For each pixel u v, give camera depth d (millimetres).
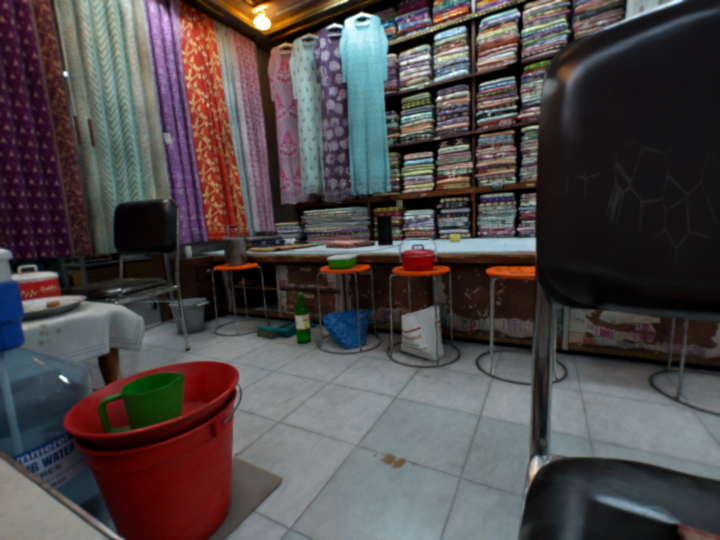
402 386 1355
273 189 3420
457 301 1766
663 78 303
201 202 2539
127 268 3776
